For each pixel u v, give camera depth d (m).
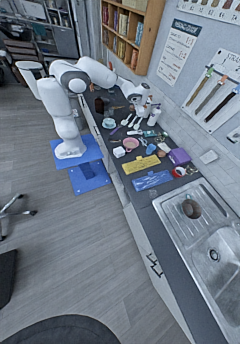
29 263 1.034
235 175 0.757
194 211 0.761
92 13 2.063
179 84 0.934
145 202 0.744
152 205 0.742
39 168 1.563
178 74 0.910
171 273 0.561
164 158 1.011
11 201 1.206
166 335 0.949
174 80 0.958
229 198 0.838
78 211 1.353
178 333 0.967
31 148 1.718
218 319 0.499
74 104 1.692
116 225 1.345
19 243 1.097
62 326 0.873
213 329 0.481
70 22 3.483
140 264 1.181
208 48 0.689
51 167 1.605
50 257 1.083
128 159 0.925
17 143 1.721
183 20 0.765
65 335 0.853
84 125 2.239
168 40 0.899
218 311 0.514
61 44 3.686
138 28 0.977
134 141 1.020
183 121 0.997
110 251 1.195
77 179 1.566
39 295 0.942
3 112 2.026
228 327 0.492
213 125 0.777
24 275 0.988
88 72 0.523
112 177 1.584
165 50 0.950
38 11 3.041
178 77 0.923
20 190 1.362
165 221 0.697
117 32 1.265
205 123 0.821
